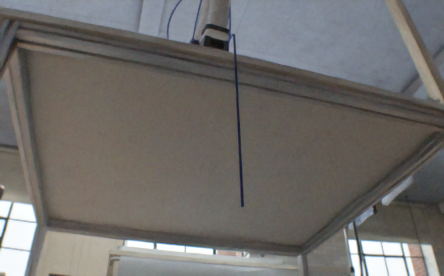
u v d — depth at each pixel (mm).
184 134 1056
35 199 1291
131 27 3268
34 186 1204
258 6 3124
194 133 1053
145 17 3036
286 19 3231
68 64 842
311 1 3087
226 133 1055
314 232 1623
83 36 766
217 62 837
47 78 874
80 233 1510
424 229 5732
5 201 4193
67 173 1211
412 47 2600
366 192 1342
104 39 778
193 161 1164
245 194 1336
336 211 1463
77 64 843
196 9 3139
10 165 4466
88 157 1139
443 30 3308
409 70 3713
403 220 5718
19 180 4391
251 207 1418
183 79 888
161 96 933
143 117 995
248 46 3464
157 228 1560
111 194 1325
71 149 1105
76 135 1051
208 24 1012
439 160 5062
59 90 907
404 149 1133
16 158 4541
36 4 3039
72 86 898
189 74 825
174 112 981
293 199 1374
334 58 3588
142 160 1156
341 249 5132
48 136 1053
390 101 946
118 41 787
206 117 999
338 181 1278
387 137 1083
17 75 811
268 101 954
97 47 760
